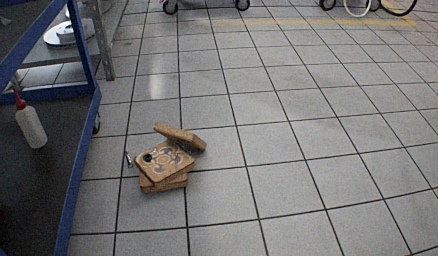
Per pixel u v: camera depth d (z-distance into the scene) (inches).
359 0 87.98
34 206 27.06
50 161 31.49
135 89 51.17
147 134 43.07
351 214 33.39
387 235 31.12
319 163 39.22
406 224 31.98
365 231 31.67
